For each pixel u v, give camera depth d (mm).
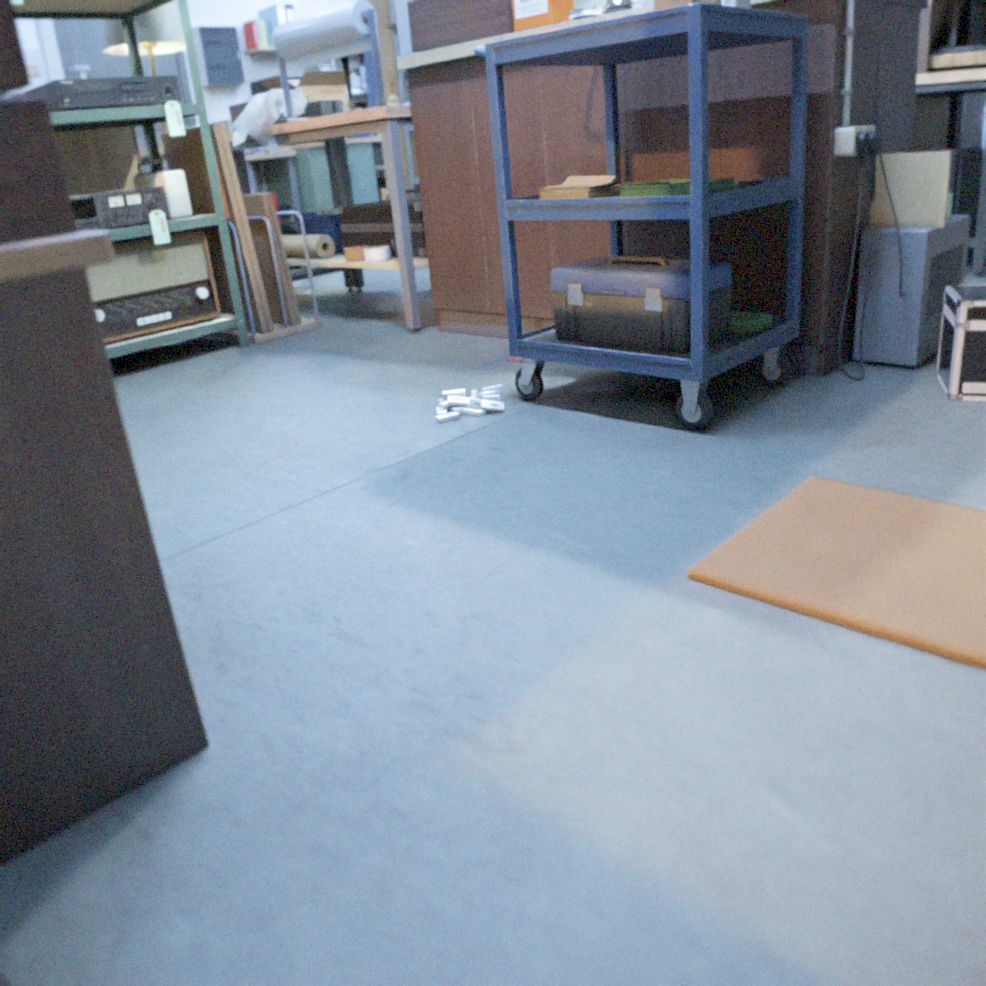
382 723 1024
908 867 753
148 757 952
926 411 1887
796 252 2023
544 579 1324
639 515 1512
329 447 2021
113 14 3021
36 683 842
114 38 3229
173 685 958
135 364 3139
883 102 2158
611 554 1382
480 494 1668
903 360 2198
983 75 3038
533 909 753
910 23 2196
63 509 828
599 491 1629
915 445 1703
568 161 2508
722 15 1596
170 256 2999
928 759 878
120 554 881
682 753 927
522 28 2435
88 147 3109
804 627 1133
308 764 965
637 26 1635
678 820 836
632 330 1984
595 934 722
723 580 1240
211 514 1695
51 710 859
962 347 1889
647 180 2348
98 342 821
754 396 2098
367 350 2982
